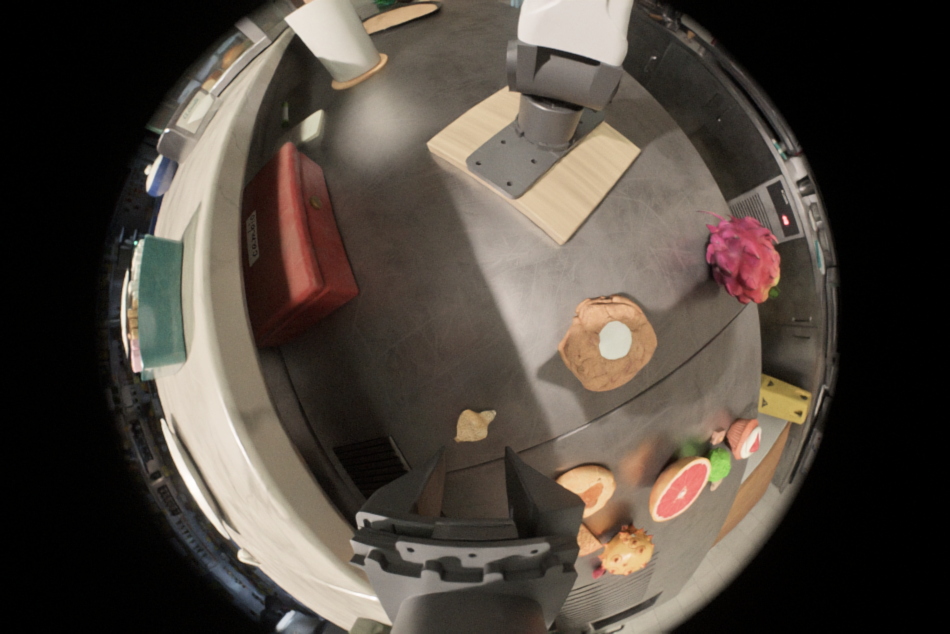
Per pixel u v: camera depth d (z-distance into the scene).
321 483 0.224
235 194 0.101
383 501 0.071
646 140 0.200
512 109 0.206
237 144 0.094
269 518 0.071
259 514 0.073
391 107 0.242
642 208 0.208
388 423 0.248
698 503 0.188
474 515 0.239
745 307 0.183
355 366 0.251
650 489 0.208
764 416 0.382
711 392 0.196
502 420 0.233
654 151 0.200
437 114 0.234
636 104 0.196
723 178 0.532
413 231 0.240
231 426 0.070
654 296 0.210
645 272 0.211
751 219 0.106
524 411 0.230
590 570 0.216
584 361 0.204
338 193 0.251
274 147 0.263
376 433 0.250
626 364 0.197
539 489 0.082
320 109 0.260
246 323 0.103
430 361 0.240
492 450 0.234
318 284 0.173
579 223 0.203
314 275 0.170
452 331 0.237
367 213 0.246
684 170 0.193
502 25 0.214
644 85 0.604
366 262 0.247
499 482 0.234
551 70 0.083
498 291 0.231
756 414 0.170
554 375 0.226
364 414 0.251
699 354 0.201
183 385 0.082
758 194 0.337
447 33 0.229
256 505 0.072
